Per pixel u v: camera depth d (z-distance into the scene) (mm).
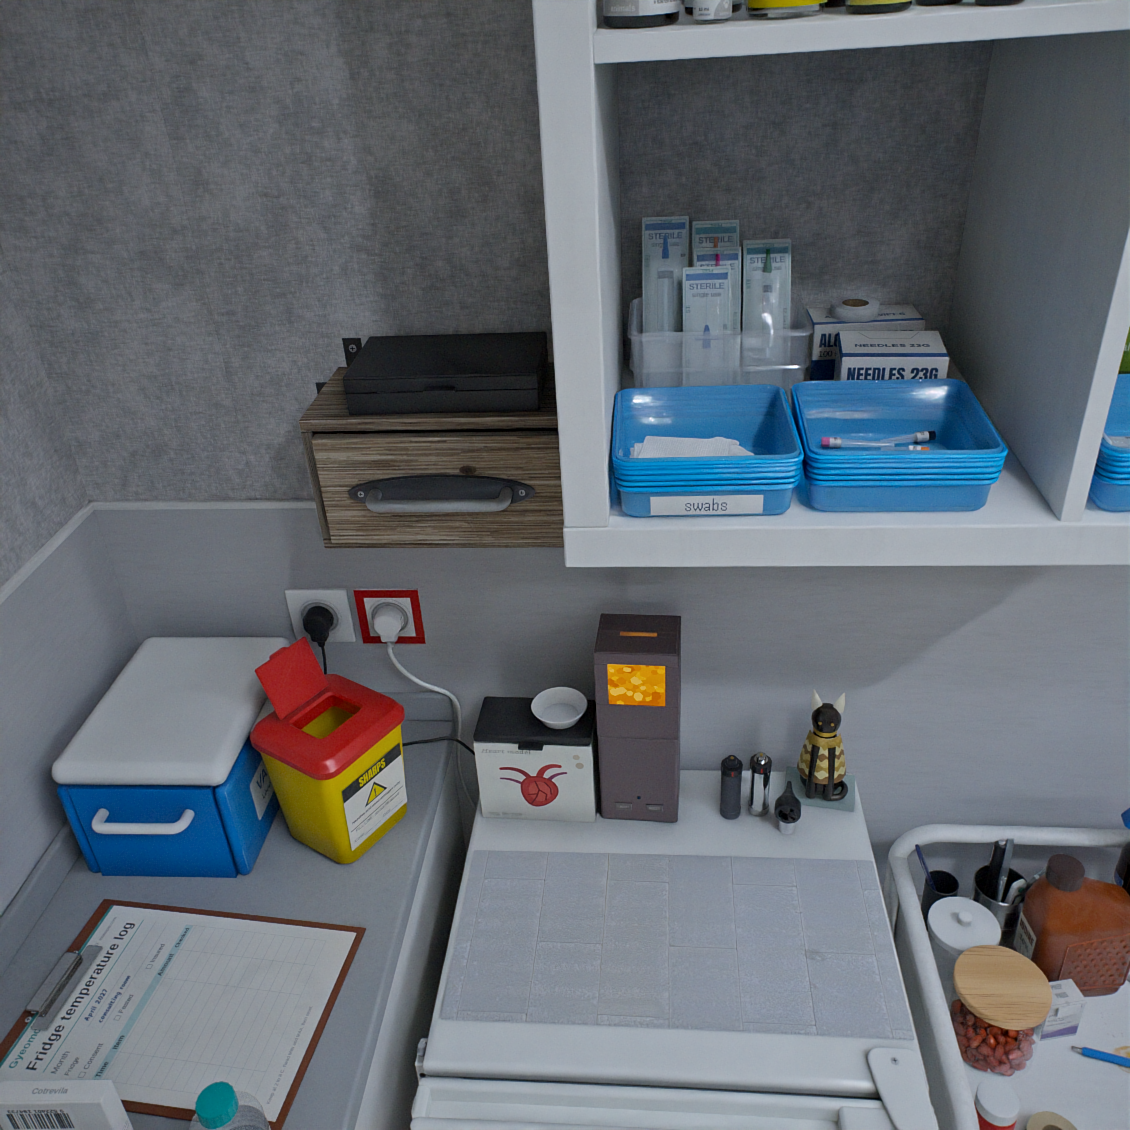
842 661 1361
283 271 1150
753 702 1408
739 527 833
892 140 1032
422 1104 1047
